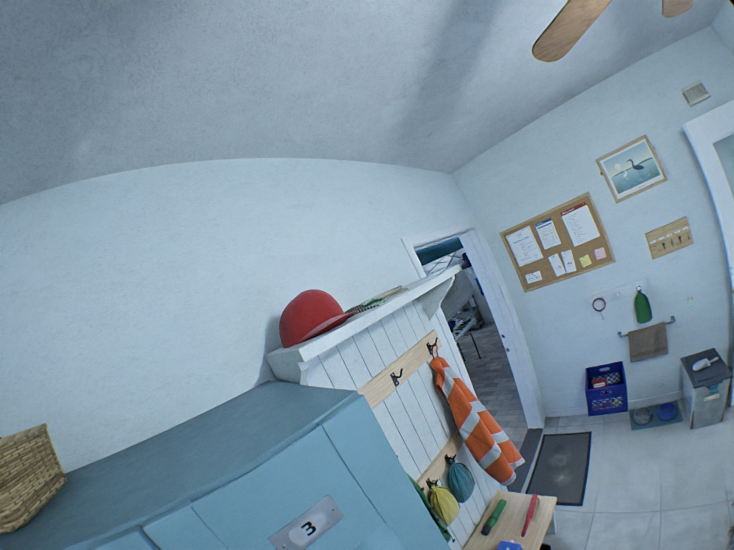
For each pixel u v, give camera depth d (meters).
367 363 0.839
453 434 0.981
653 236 0.985
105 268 0.446
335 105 0.740
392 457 0.294
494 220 1.864
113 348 0.416
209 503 0.155
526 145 1.476
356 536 0.219
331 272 0.894
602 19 0.379
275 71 0.502
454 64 0.679
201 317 0.584
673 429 0.760
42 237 0.329
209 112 0.527
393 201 1.279
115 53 0.217
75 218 0.403
